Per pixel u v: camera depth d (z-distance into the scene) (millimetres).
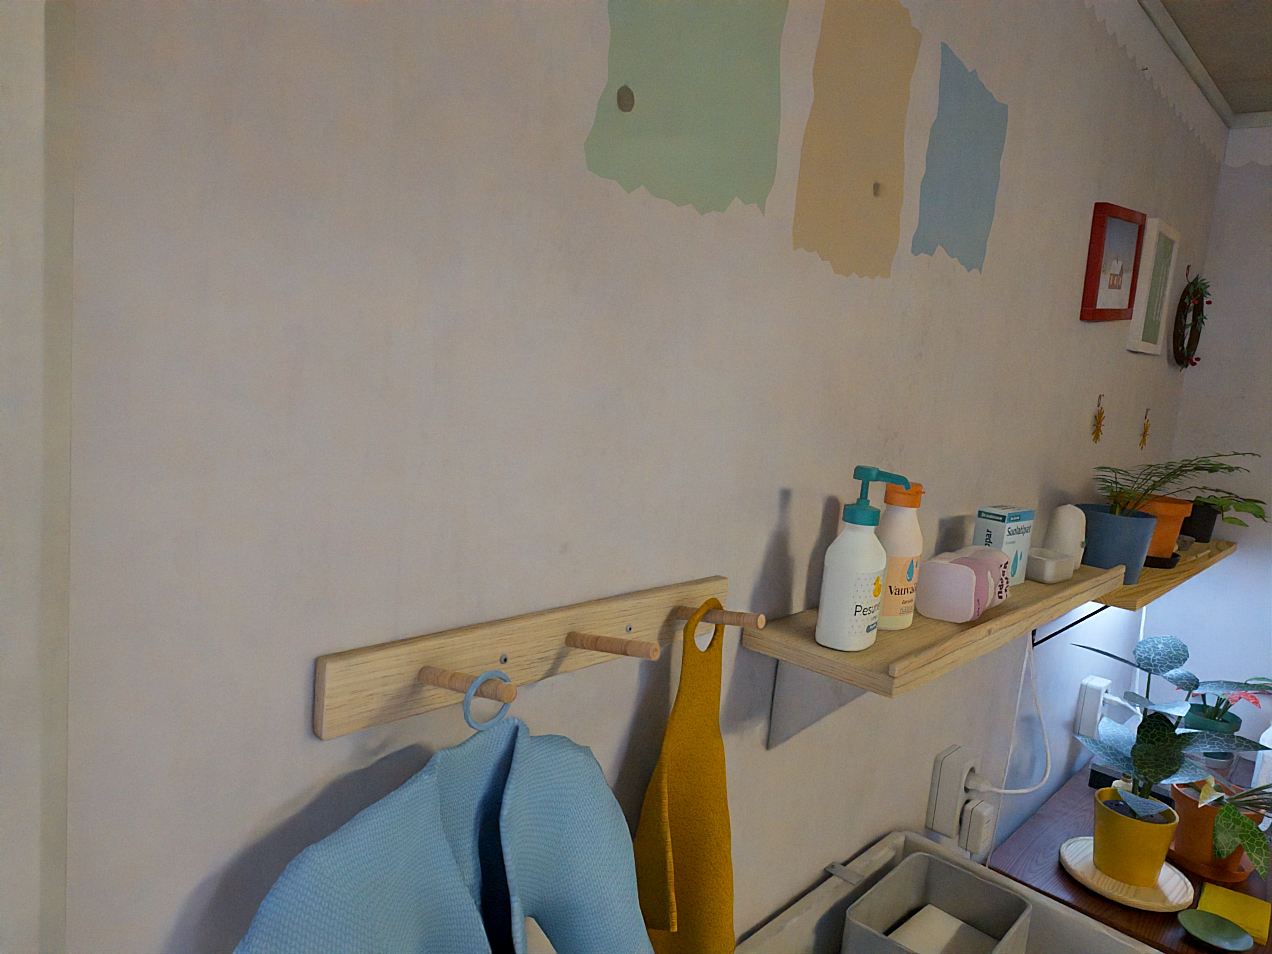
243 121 454
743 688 894
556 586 674
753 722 919
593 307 657
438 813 532
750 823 947
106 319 422
